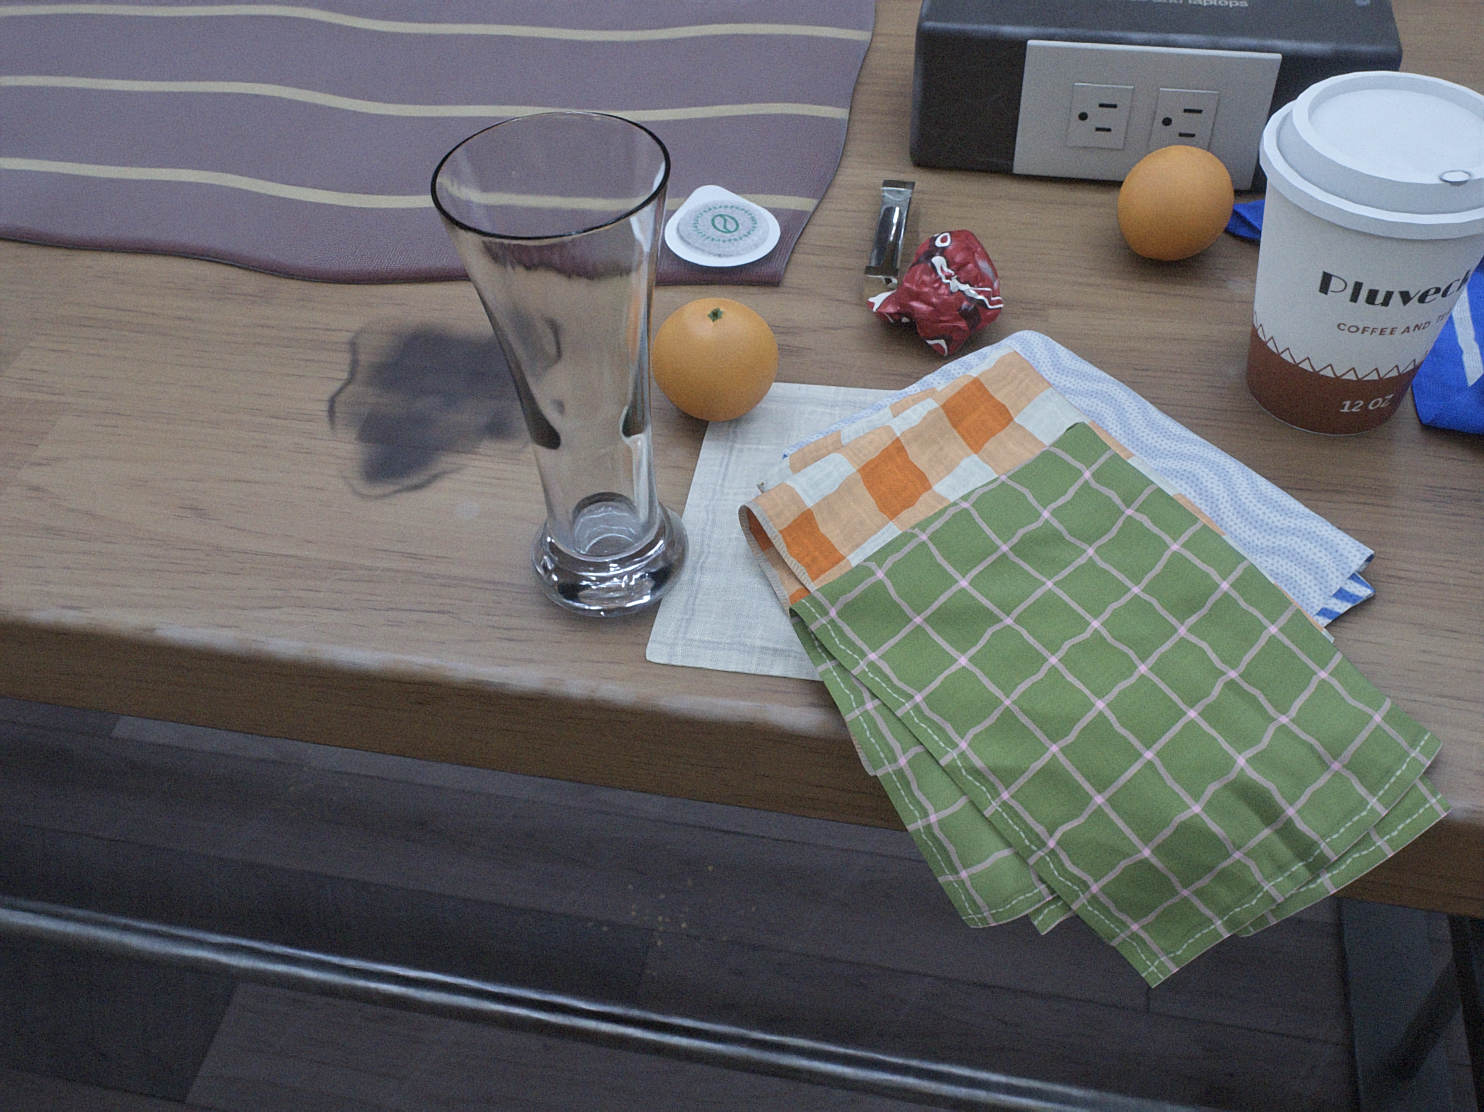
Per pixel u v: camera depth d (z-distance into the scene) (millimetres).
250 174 775
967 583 519
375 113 815
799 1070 1116
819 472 555
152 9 916
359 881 1541
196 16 907
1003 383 587
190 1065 1407
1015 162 733
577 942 1478
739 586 554
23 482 616
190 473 615
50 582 575
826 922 1481
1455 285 542
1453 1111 1308
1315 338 565
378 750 576
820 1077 1114
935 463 568
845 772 523
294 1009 1442
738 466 601
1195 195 649
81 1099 1389
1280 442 597
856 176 750
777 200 732
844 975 1439
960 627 511
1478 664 513
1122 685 492
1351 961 1411
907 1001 1417
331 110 819
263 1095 1382
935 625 513
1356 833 474
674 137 782
